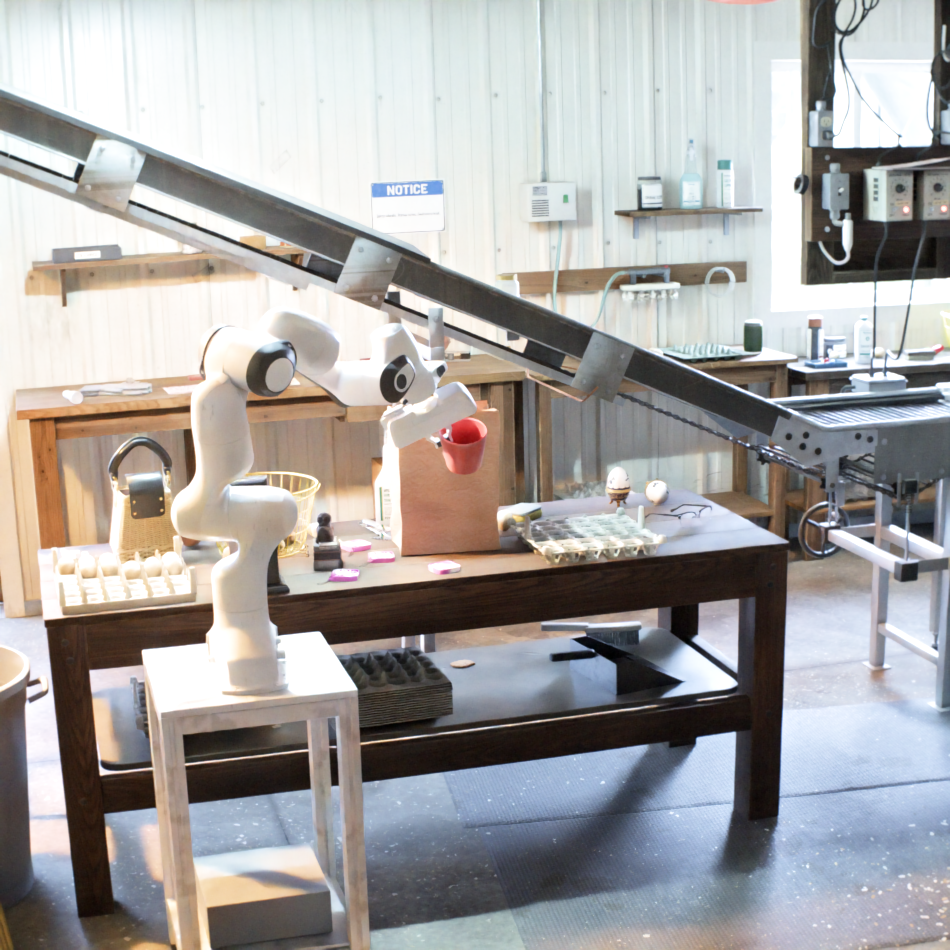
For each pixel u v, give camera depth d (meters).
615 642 4.435
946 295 6.849
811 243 4.587
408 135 6.086
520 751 3.897
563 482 6.566
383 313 6.210
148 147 3.862
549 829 4.110
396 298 4.573
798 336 6.649
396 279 4.089
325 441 6.283
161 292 6.010
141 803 3.704
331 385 3.354
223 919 3.265
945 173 4.452
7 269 5.861
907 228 4.606
